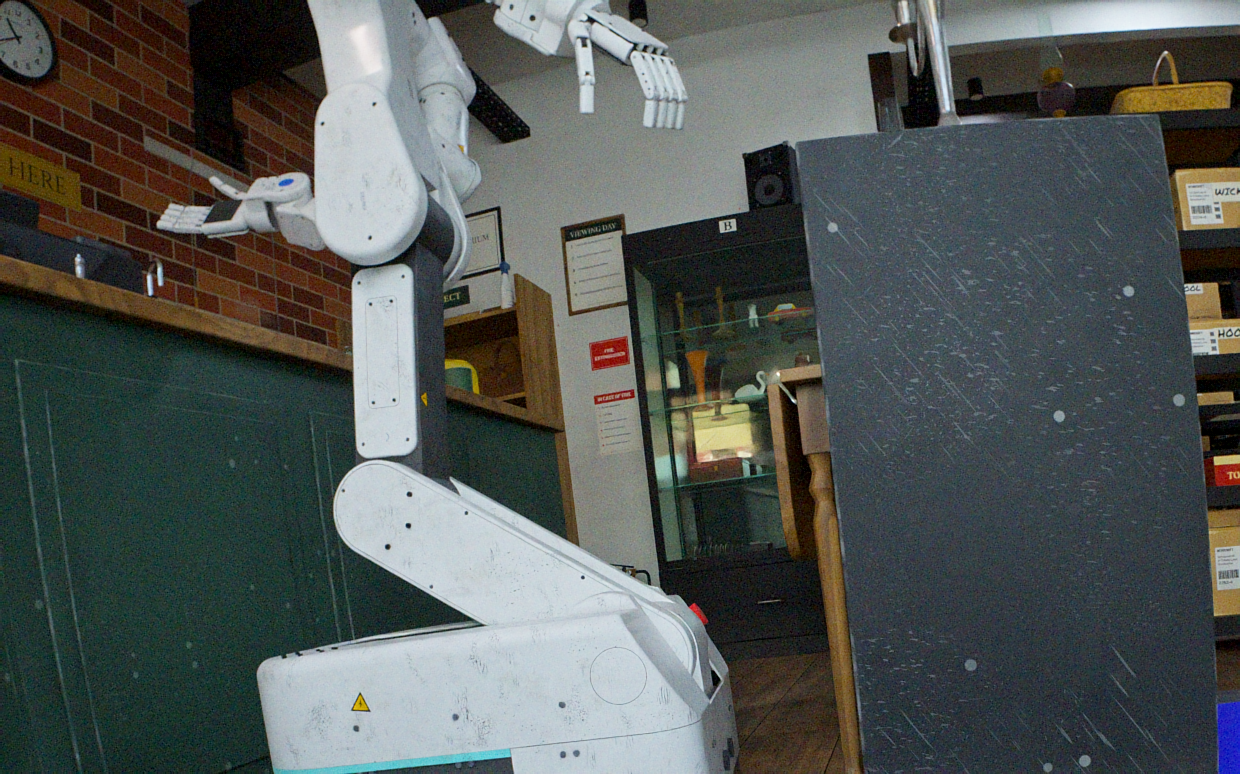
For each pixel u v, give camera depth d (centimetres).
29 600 85.6
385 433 109.9
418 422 110.6
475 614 109.8
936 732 82.9
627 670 94.9
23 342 84.5
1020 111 449.8
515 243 391.7
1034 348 76.7
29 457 85.3
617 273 387.8
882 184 75.0
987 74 425.2
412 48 120.7
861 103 361.2
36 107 210.7
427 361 112.2
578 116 377.4
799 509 149.1
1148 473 77.8
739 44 362.6
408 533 108.1
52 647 88.6
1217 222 222.5
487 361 402.4
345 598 149.3
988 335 76.7
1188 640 80.1
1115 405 77.0
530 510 231.1
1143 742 81.9
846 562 80.8
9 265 79.7
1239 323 227.0
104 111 236.3
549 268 391.8
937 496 79.4
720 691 125.7
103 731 94.5
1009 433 78.1
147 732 101.8
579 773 96.4
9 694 84.8
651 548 408.2
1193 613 79.6
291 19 265.2
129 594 100.2
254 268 317.5
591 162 380.7
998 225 75.0
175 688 107.4
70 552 90.9
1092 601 80.0
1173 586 79.4
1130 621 80.1
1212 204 221.7
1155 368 76.3
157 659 104.5
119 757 96.7
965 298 76.3
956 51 357.0
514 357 400.4
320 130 98.3
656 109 84.7
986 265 75.7
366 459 111.2
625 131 376.2
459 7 278.9
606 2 84.8
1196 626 79.8
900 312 76.9
